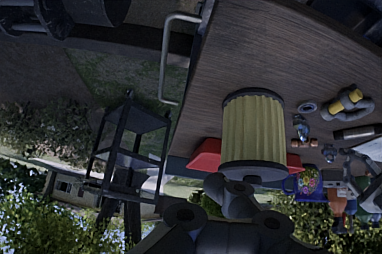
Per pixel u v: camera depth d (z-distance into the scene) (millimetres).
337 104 239
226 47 206
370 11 562
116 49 1099
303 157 524
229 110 283
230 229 64
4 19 517
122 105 1815
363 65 183
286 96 271
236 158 237
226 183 116
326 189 736
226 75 251
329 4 599
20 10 579
